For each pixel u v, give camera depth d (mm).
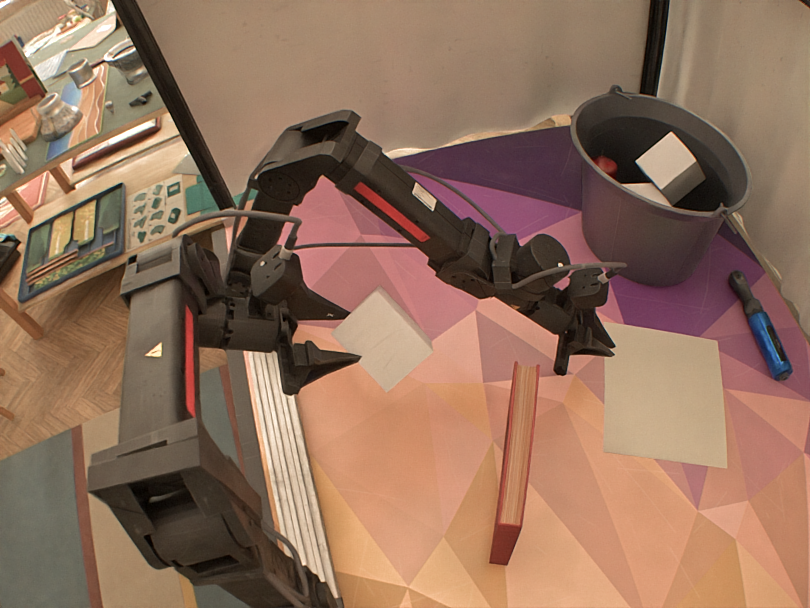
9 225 2635
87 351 2117
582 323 767
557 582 741
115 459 375
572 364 853
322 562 799
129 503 391
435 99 969
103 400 2008
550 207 974
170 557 421
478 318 913
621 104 780
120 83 1583
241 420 929
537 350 872
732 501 722
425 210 637
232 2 712
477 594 758
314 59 845
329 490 854
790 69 538
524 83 954
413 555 795
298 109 945
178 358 428
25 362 2181
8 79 1584
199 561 434
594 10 789
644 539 735
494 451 827
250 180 628
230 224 1091
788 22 467
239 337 596
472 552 781
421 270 968
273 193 632
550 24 837
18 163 1528
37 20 2896
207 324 576
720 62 687
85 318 2190
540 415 833
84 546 1796
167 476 410
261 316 594
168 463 365
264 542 516
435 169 1059
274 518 854
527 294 690
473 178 1033
